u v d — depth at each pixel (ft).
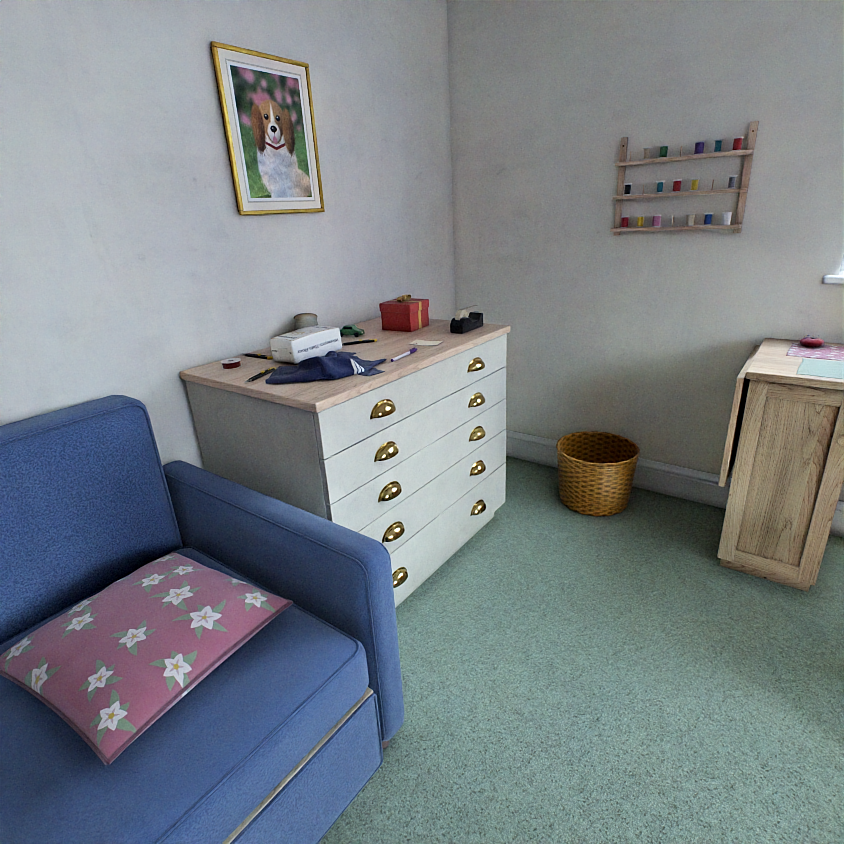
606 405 8.004
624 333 7.496
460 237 8.553
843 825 3.631
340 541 3.692
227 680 3.279
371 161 6.854
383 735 4.078
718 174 6.244
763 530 5.705
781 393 5.167
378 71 6.672
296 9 5.586
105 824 2.501
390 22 6.687
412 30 7.026
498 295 8.486
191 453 5.531
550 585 6.086
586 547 6.726
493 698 4.716
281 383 4.618
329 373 4.594
